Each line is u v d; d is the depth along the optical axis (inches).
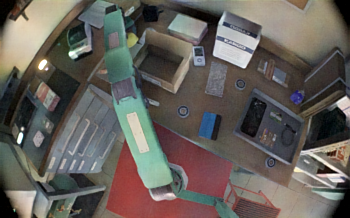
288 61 28.95
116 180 30.87
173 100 28.51
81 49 30.05
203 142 26.17
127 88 17.75
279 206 48.63
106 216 52.28
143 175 19.81
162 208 28.77
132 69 18.60
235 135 26.09
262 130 25.82
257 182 52.89
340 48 17.38
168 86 27.15
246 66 29.54
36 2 24.17
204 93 28.51
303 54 25.69
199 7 31.55
